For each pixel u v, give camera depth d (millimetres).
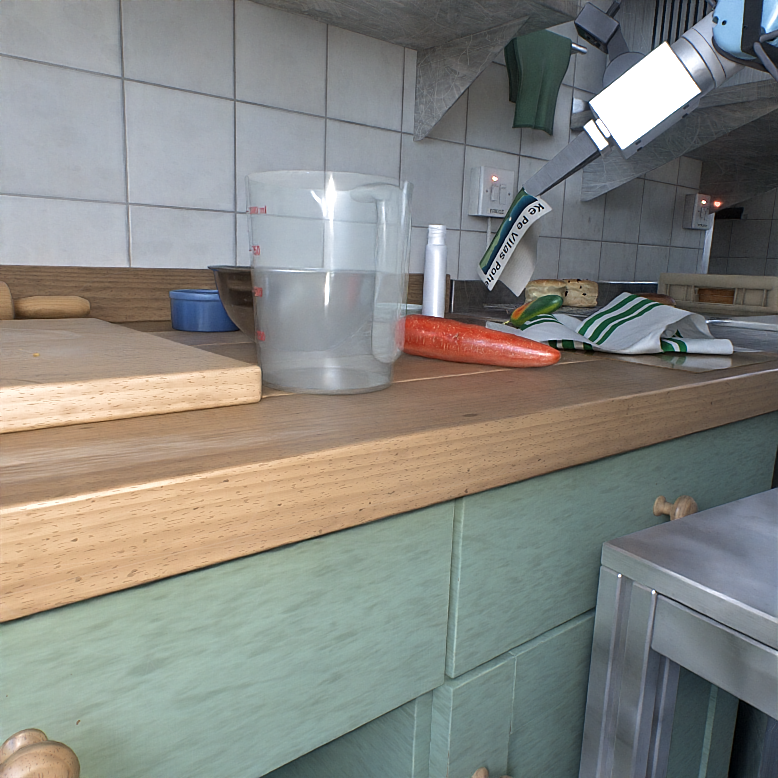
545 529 514
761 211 2633
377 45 1045
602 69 1402
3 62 743
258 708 370
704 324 742
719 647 363
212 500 291
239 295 610
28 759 267
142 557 275
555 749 596
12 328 558
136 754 327
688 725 777
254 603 356
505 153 1263
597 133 695
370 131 1064
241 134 930
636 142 682
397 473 358
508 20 939
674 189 1657
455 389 492
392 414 405
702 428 577
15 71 751
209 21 876
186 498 283
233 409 403
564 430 448
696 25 653
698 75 651
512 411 426
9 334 520
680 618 381
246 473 300
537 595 523
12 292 769
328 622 391
